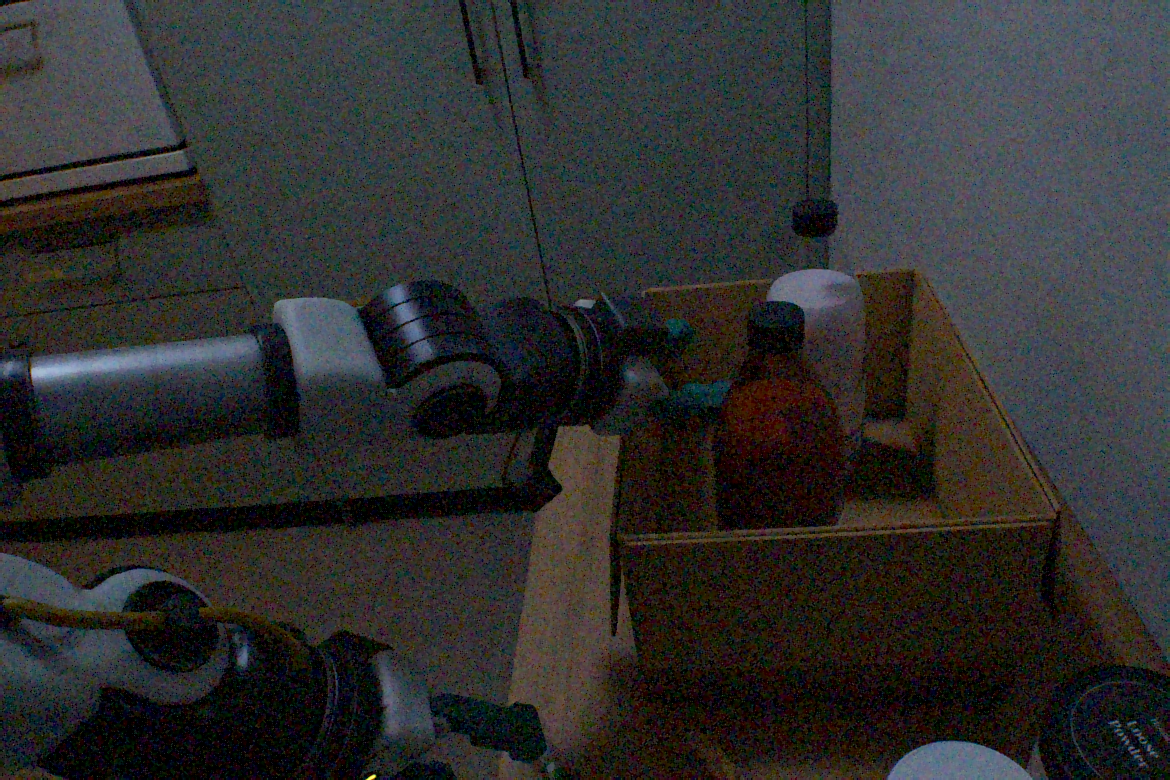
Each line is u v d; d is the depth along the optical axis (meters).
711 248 1.468
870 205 1.131
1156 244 0.455
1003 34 0.632
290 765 0.310
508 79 1.311
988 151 0.692
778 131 1.345
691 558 0.419
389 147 1.381
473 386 0.366
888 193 1.031
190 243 1.494
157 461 1.804
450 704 0.366
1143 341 0.480
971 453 0.519
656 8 1.243
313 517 1.968
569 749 0.482
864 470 0.658
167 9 1.259
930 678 0.470
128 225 1.476
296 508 1.958
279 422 0.334
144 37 1.328
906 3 0.867
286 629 0.327
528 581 0.609
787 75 1.293
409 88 1.324
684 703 0.499
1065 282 0.576
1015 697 0.468
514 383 0.390
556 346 0.406
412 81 1.317
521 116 1.345
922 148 0.873
